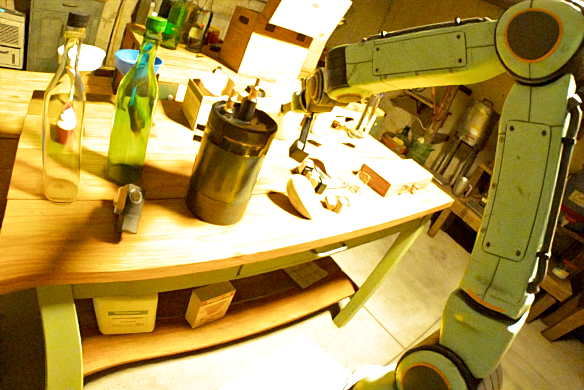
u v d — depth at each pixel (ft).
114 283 1.432
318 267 4.569
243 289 3.729
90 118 2.183
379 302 5.323
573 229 5.953
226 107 1.623
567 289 5.325
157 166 2.040
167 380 2.749
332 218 2.298
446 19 10.291
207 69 3.765
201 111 2.623
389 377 0.814
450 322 0.685
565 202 6.087
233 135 1.554
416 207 3.009
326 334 4.310
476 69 0.745
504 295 0.584
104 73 9.405
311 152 3.244
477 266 0.671
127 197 1.342
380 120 5.560
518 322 0.587
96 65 2.049
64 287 1.200
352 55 1.102
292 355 1.616
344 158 3.440
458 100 10.106
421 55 0.881
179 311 3.055
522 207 0.597
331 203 2.361
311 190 2.173
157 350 2.476
